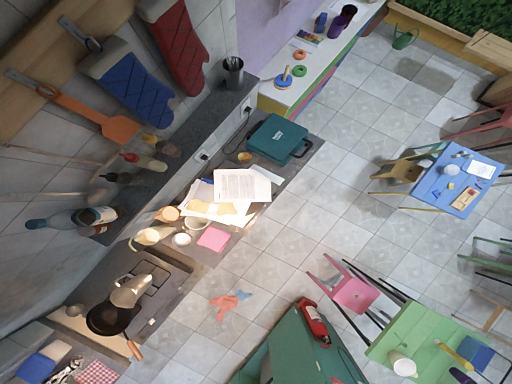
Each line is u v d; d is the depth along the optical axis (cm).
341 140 179.2
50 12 23.1
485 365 91.1
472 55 171.3
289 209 175.2
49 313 92.5
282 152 74.5
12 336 73.2
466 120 181.3
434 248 174.0
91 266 93.0
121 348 88.6
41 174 38.1
